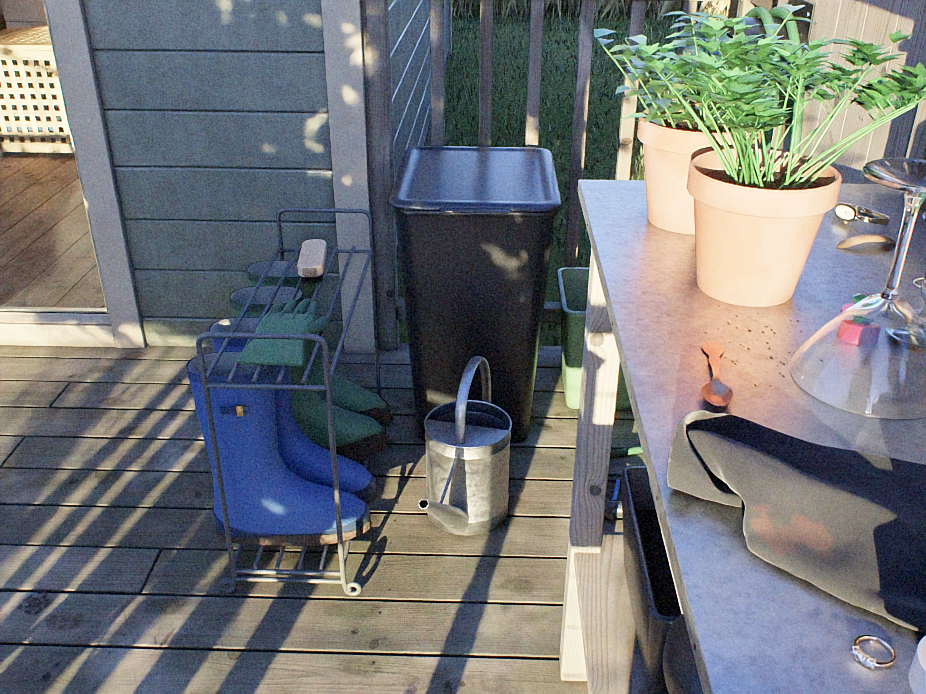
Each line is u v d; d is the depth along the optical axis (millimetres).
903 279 864
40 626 1580
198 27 2092
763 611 477
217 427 1543
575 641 1437
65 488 1929
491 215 1781
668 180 942
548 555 1752
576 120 2189
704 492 550
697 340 750
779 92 1658
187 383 2325
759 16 1549
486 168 1993
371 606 1628
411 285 1878
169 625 1584
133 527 1818
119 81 2157
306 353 1949
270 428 1570
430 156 2072
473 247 1826
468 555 1754
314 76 2138
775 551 505
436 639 1559
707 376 697
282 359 1475
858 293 756
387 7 2100
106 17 2087
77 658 1517
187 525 1824
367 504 1713
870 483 575
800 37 1514
